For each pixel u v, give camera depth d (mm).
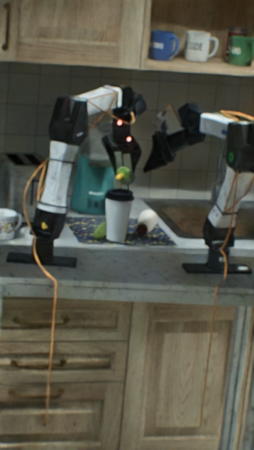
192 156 4001
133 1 3469
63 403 3532
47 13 3418
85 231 3499
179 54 3854
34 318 3418
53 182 3075
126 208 3388
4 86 3769
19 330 3417
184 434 3669
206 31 3853
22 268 3053
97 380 3528
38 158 3598
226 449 3504
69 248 3278
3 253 3172
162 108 3923
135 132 3925
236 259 3319
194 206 3936
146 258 3248
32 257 3102
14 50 3426
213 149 4012
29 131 3834
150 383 3584
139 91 3885
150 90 3894
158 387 3589
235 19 3865
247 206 4004
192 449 3684
